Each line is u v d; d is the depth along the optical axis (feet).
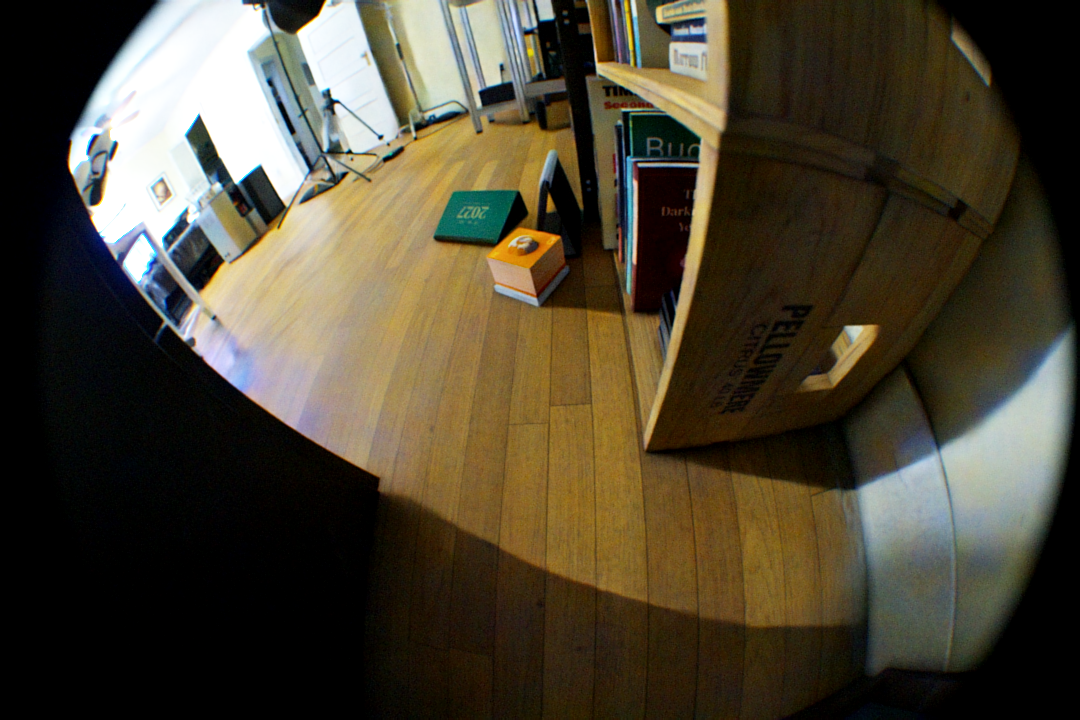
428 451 1.320
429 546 1.068
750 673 0.568
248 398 0.597
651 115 0.909
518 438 1.295
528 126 4.395
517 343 1.592
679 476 1.087
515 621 0.868
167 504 0.255
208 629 0.208
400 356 1.690
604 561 0.960
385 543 1.086
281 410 1.636
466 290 1.917
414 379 1.573
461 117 6.741
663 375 0.778
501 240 2.155
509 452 1.265
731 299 0.493
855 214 0.298
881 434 0.715
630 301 1.594
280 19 1.701
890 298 0.416
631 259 1.426
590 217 2.118
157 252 1.748
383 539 1.097
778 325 0.537
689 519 0.986
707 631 0.726
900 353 0.577
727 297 0.491
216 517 0.400
